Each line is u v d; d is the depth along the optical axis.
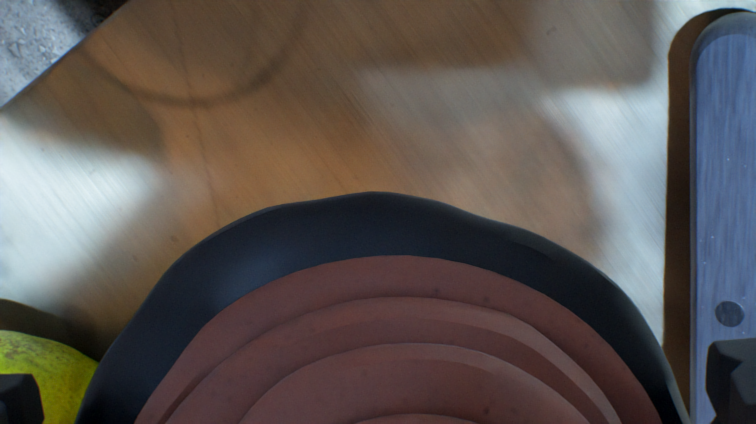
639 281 0.355
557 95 0.340
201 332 0.130
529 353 0.125
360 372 0.117
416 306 0.125
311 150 0.373
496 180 0.357
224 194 0.390
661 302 0.356
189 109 0.381
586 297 0.135
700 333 0.331
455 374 0.118
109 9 1.364
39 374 0.400
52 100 0.397
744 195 0.314
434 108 0.354
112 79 0.386
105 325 0.429
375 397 0.116
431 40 0.346
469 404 0.118
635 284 0.356
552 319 0.133
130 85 0.385
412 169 0.364
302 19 0.356
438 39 0.345
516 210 0.359
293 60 0.362
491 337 0.124
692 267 0.328
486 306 0.131
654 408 0.135
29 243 0.426
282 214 0.133
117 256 0.415
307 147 0.373
